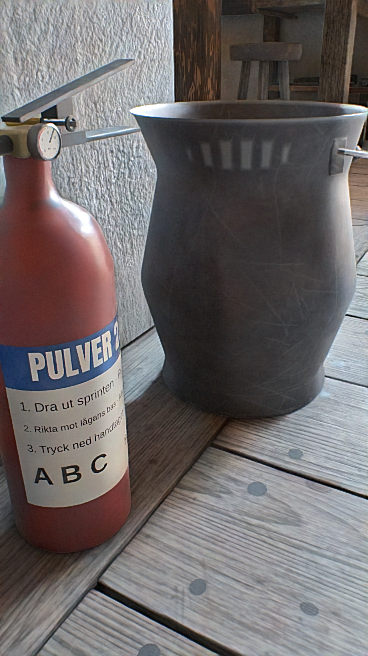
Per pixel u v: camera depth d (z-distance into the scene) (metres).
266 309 0.561
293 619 0.416
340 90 2.041
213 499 0.533
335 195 0.565
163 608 0.426
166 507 0.524
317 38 2.823
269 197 0.532
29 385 0.390
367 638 0.400
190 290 0.578
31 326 0.369
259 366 0.609
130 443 0.612
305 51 2.878
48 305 0.365
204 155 0.516
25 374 0.386
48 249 0.358
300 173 0.525
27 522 0.463
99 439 0.432
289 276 0.555
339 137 0.523
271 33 2.857
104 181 0.695
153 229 0.618
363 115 0.537
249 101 0.706
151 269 0.623
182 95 2.237
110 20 0.637
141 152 0.750
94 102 0.645
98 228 0.396
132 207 0.760
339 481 0.553
